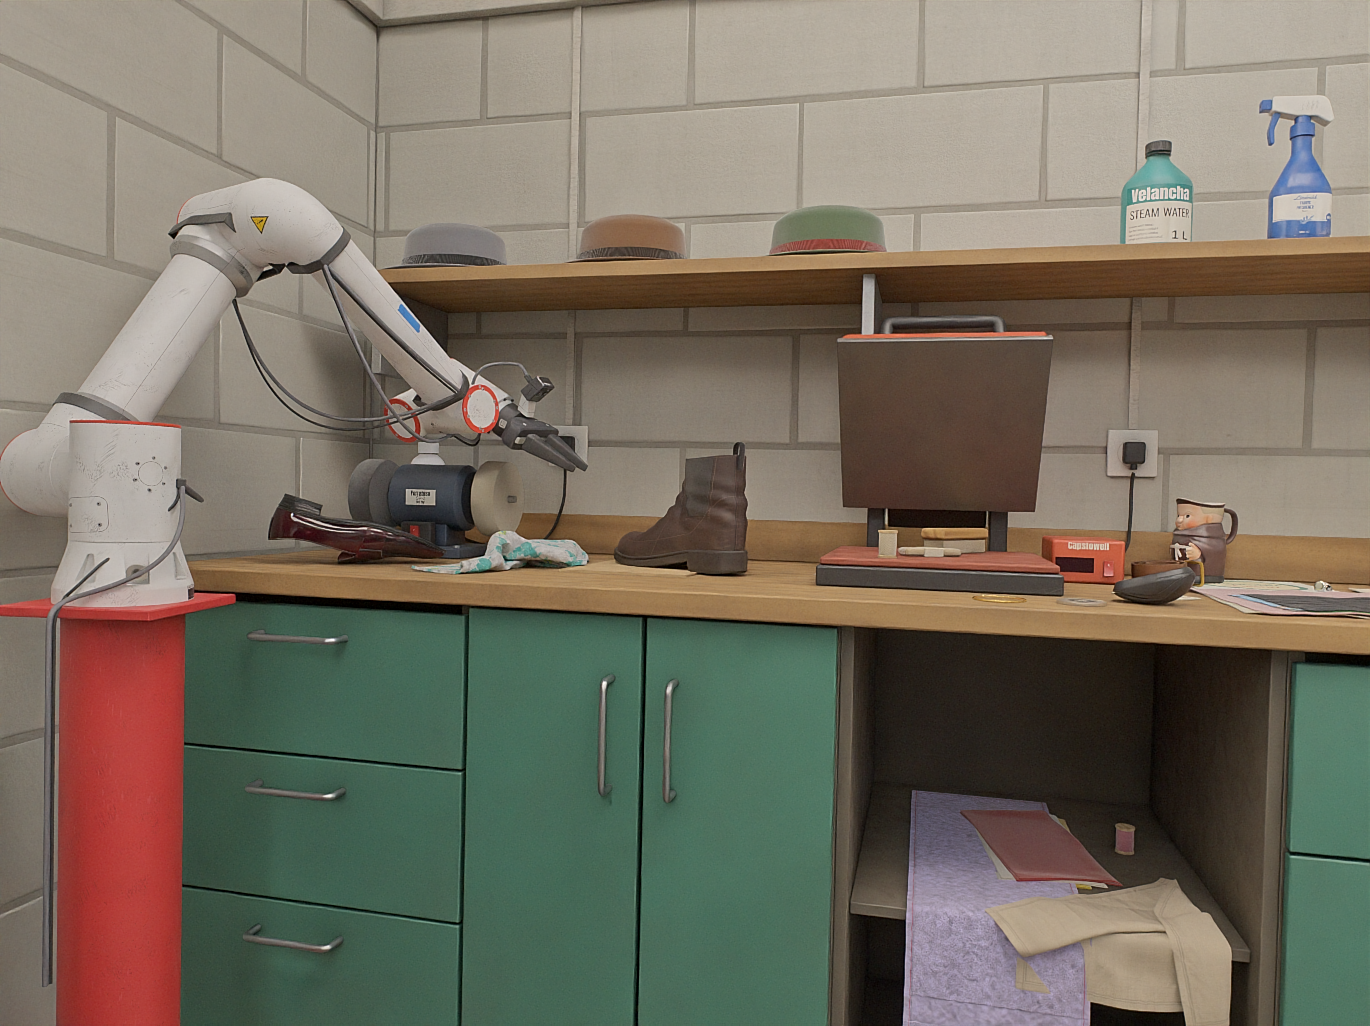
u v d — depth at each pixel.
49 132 1.345
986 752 1.824
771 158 1.918
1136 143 1.762
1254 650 1.220
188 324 1.328
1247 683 1.243
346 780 1.435
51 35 1.343
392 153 2.114
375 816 1.425
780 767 1.282
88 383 1.261
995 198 1.820
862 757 1.515
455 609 2.049
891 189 1.865
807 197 1.903
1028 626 1.192
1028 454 1.574
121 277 1.470
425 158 2.096
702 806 1.308
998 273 1.597
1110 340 1.776
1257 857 1.188
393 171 2.114
